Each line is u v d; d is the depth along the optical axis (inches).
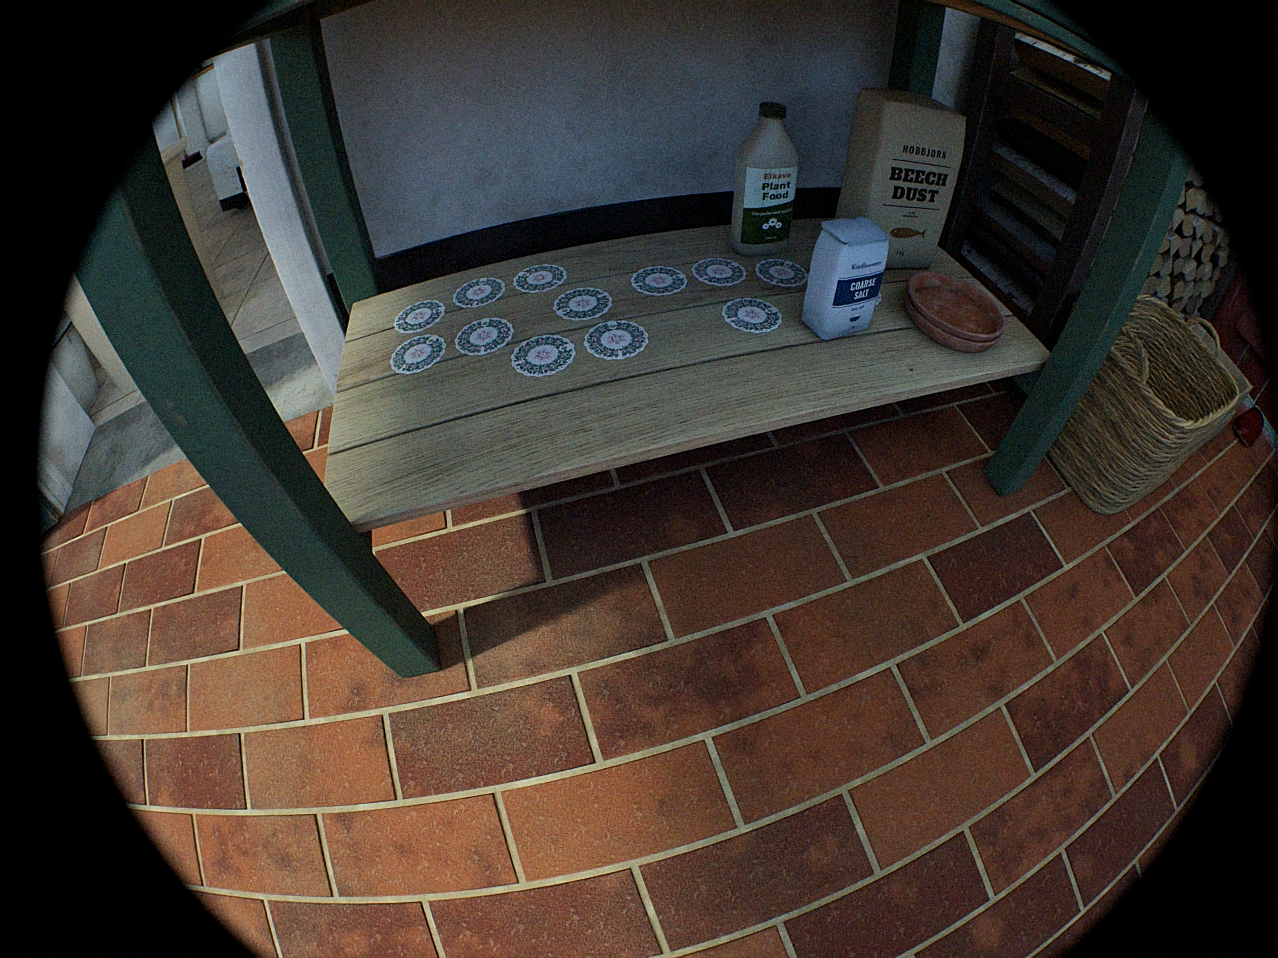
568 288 25.79
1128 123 16.54
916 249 26.62
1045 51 20.45
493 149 25.73
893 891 16.98
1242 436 32.56
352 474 18.90
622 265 27.09
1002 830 17.93
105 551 25.81
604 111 25.87
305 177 19.74
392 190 25.34
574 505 29.08
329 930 14.79
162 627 23.02
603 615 25.33
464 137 24.53
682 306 24.80
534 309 24.76
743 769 20.97
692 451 31.31
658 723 22.24
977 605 25.17
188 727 19.76
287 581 25.73
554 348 22.92
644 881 18.00
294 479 13.14
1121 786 17.81
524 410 20.75
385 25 17.54
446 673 23.33
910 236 25.79
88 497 28.81
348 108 20.43
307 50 14.71
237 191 59.19
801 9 22.58
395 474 18.90
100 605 23.09
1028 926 14.44
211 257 54.30
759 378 21.83
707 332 23.60
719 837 19.24
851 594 25.89
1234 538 26.53
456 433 20.08
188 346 8.25
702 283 26.00
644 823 19.55
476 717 22.14
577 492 29.57
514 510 28.94
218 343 9.55
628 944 16.16
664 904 17.33
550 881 17.91
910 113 20.06
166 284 7.20
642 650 24.45
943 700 22.28
